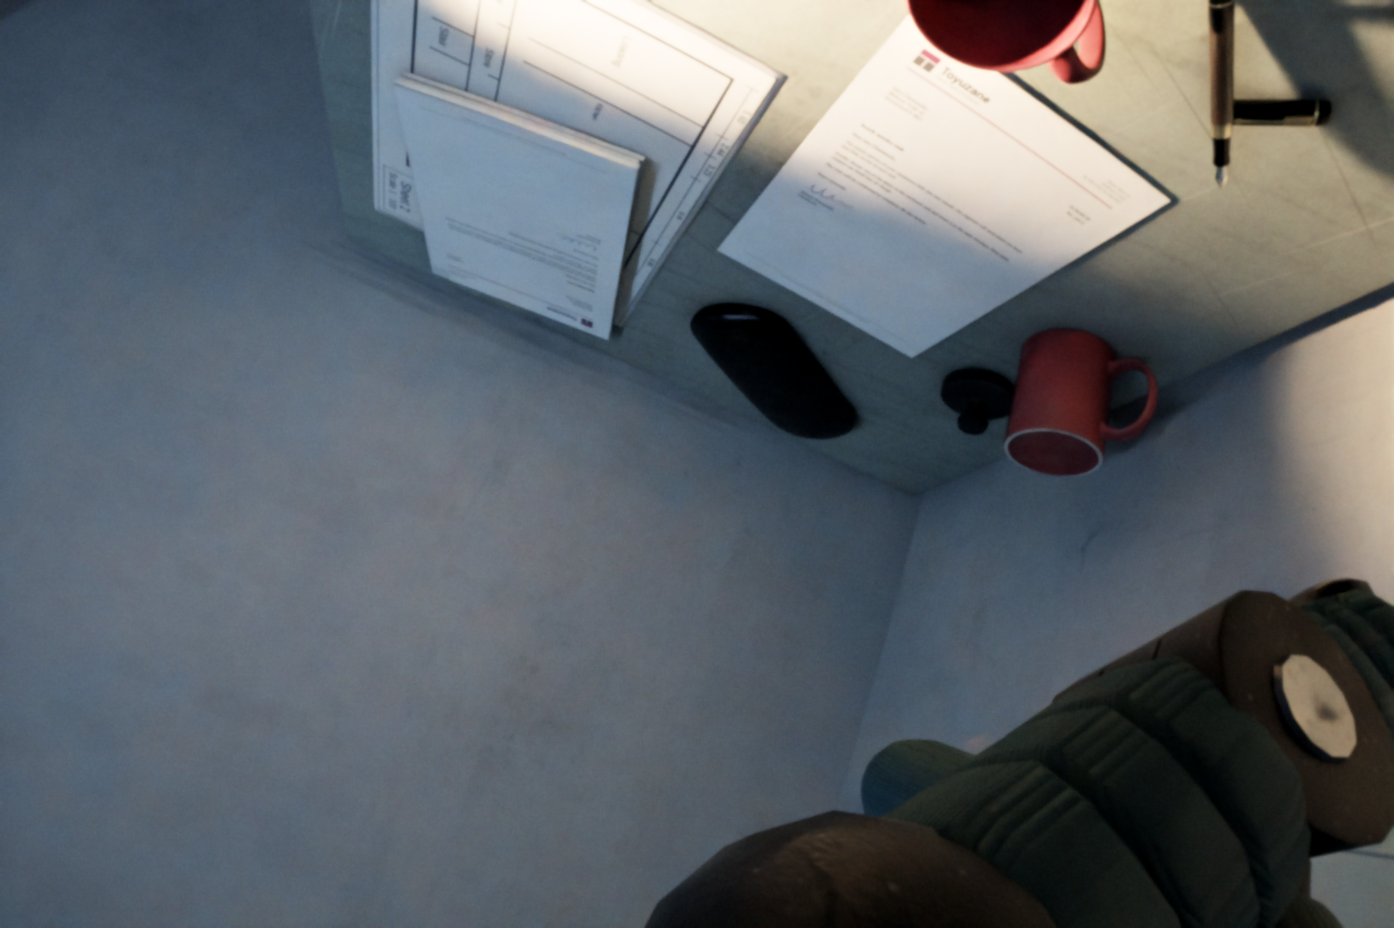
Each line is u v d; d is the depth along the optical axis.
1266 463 0.526
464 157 0.661
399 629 0.830
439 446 0.892
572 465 0.929
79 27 0.893
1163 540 0.599
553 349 0.959
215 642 0.774
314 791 0.765
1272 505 0.507
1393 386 0.446
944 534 0.952
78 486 0.771
